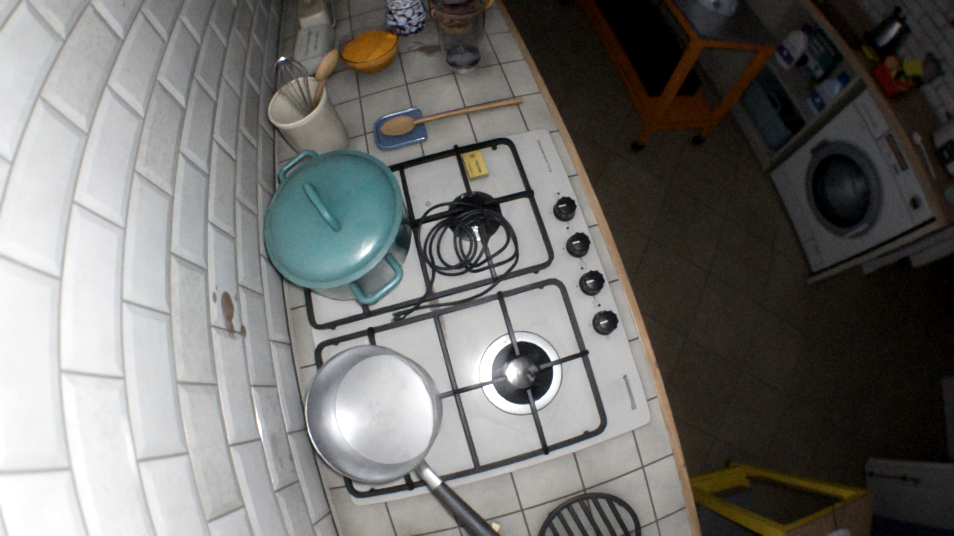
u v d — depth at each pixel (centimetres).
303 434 55.2
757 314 154.1
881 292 156.7
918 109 86.4
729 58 165.4
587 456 57.3
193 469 28.6
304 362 61.1
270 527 36.6
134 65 28.5
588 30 200.8
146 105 31.6
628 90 164.2
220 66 50.6
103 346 21.8
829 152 125.0
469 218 64.8
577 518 52.8
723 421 141.2
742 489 114.2
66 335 17.9
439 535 53.5
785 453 135.6
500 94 76.2
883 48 86.9
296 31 84.0
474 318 62.8
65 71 17.7
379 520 54.0
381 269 53.3
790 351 148.9
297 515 43.6
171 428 27.5
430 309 63.1
